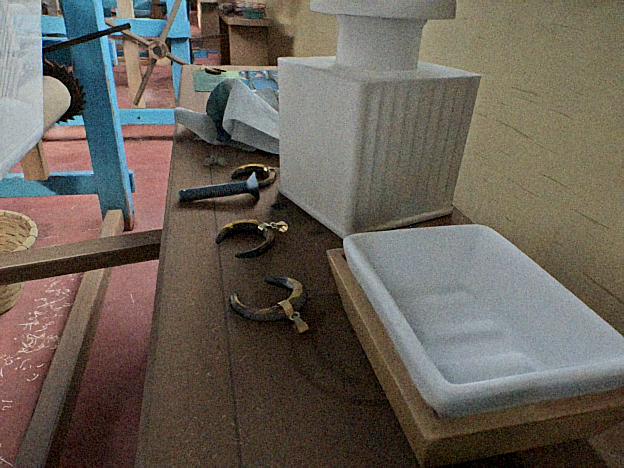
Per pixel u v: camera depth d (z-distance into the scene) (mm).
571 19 688
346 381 217
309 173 360
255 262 308
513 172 840
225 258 311
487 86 899
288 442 188
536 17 758
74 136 2332
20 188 1431
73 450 793
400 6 284
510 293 227
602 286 666
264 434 190
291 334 246
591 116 665
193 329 246
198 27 8229
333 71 313
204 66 1013
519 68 806
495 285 236
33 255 636
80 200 1673
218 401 204
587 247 688
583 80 674
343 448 186
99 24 1205
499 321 226
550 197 754
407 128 321
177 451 182
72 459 778
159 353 229
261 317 246
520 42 799
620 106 618
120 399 893
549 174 753
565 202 724
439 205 377
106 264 643
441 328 215
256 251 310
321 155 339
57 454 739
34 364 963
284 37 2904
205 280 286
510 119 838
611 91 630
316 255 320
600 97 648
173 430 190
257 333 245
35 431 730
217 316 256
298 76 341
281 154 393
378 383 218
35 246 1377
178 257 309
